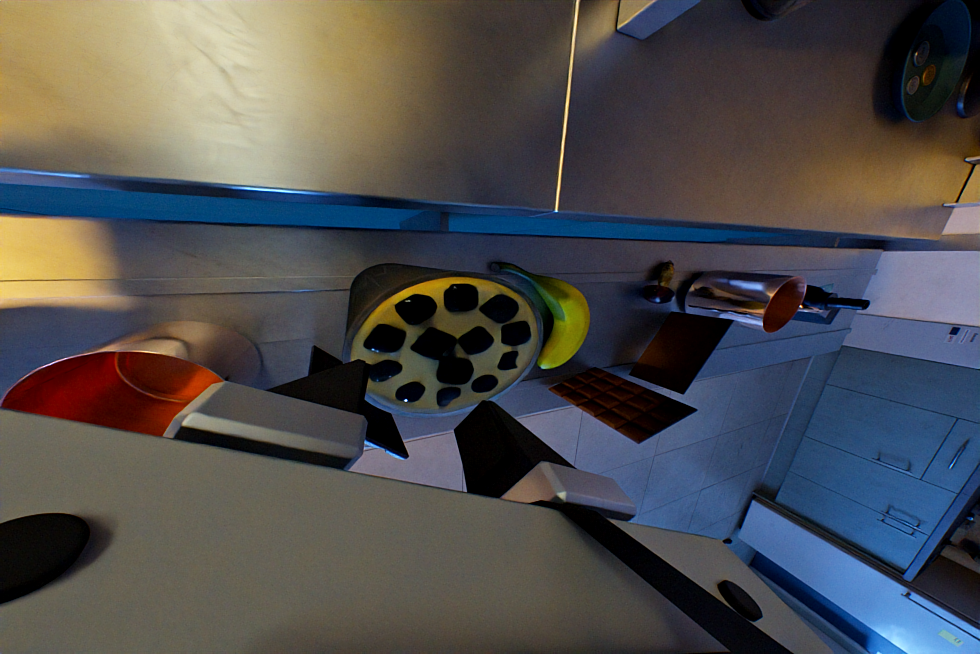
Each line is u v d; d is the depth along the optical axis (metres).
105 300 0.202
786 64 0.285
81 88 0.137
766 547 2.850
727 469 2.596
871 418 2.241
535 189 0.231
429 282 0.121
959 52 0.364
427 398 0.145
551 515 0.052
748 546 3.402
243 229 0.217
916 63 0.347
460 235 0.276
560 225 0.458
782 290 0.383
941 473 2.003
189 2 0.141
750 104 0.283
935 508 2.040
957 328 1.877
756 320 0.348
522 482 0.075
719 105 0.270
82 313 0.200
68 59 0.133
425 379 0.140
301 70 0.162
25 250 0.182
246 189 0.170
